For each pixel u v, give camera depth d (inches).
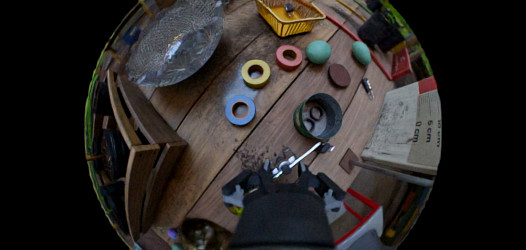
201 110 11.43
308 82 11.74
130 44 39.39
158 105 11.31
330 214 32.82
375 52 12.24
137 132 7.07
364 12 12.74
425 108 3.91
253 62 10.71
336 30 12.13
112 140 3.81
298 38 11.88
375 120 11.86
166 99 11.36
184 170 11.22
